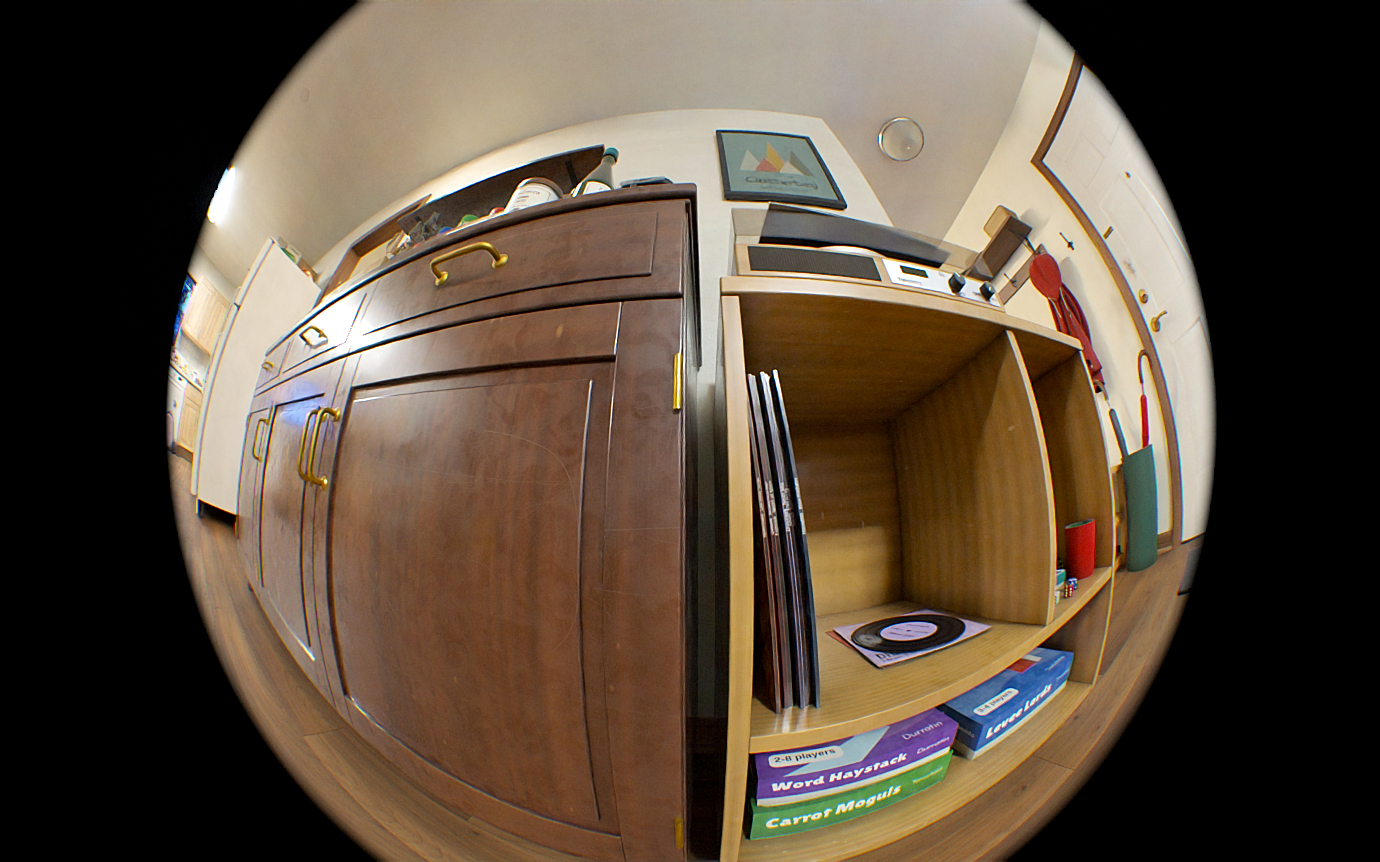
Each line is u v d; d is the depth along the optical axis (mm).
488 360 268
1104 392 581
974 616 305
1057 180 565
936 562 434
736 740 176
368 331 301
